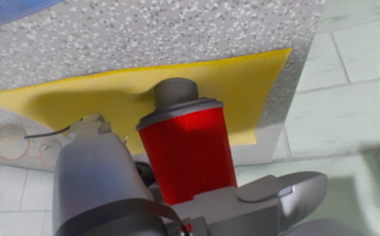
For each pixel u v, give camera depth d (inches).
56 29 5.92
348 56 29.42
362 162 24.89
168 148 7.17
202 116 7.21
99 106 10.25
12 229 20.24
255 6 5.57
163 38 6.44
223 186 7.33
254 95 10.00
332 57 29.98
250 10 5.68
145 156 20.41
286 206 4.29
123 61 7.33
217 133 7.50
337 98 27.98
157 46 6.74
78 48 6.64
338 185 24.78
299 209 4.49
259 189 4.33
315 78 29.65
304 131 27.73
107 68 7.64
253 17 5.90
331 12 32.30
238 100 10.43
